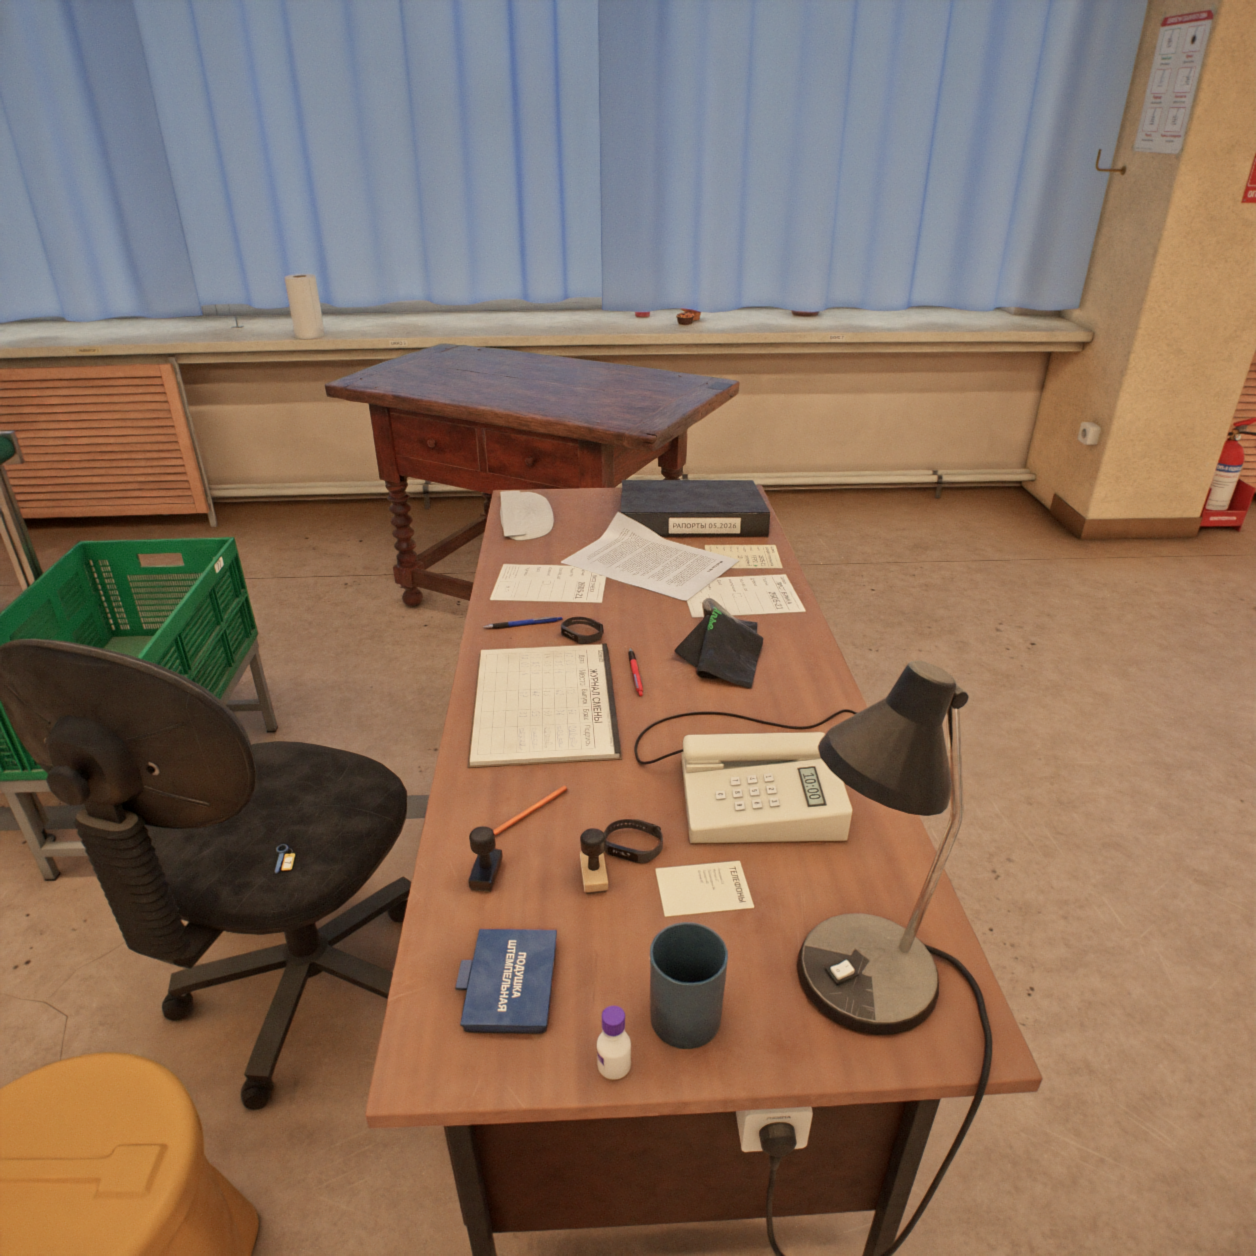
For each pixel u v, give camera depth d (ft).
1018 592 10.790
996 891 6.703
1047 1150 5.016
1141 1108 5.221
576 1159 3.444
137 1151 3.691
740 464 13.387
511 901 3.436
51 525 12.536
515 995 3.010
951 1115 5.204
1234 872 6.844
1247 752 8.121
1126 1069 5.439
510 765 4.135
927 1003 2.971
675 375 9.572
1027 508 13.020
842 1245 4.600
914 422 13.191
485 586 5.657
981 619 10.228
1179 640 9.828
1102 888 6.719
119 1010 5.801
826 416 13.075
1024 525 12.496
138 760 3.866
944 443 13.384
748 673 4.766
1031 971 6.077
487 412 8.542
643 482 6.988
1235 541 12.068
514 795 3.962
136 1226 3.463
